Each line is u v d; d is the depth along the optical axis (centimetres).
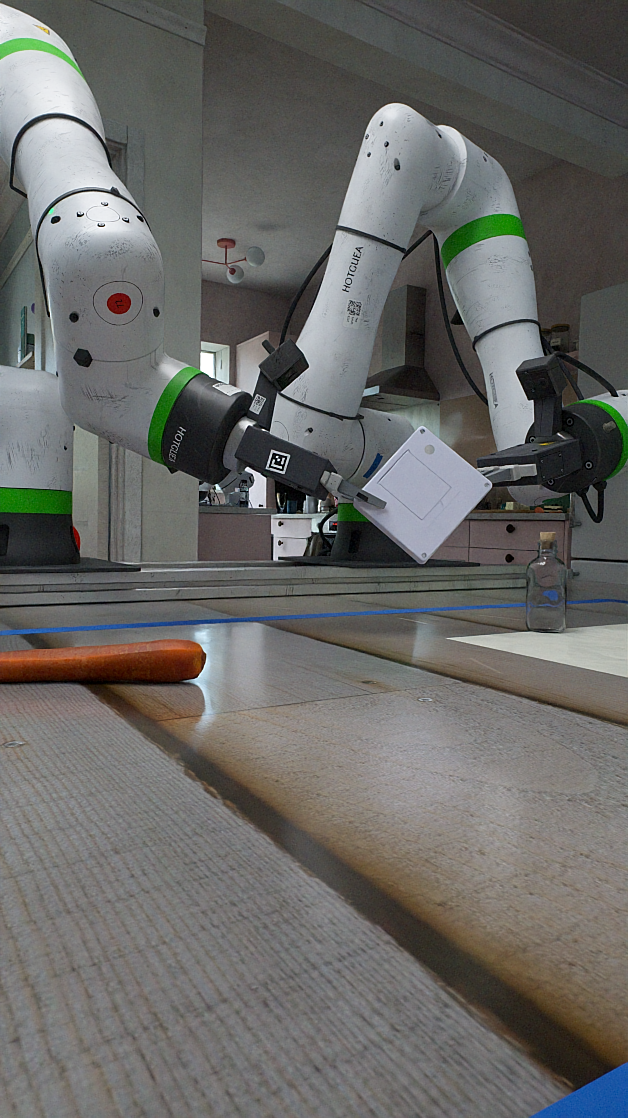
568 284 404.2
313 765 32.0
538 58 317.2
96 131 77.0
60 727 37.1
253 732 36.8
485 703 44.0
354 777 30.6
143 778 30.0
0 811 26.5
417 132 95.3
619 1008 16.4
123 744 34.5
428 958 18.0
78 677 47.1
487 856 23.6
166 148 247.1
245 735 36.3
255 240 529.9
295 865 22.7
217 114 369.8
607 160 362.3
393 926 19.4
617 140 354.9
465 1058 14.7
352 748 34.6
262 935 18.8
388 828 25.6
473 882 21.9
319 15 266.8
